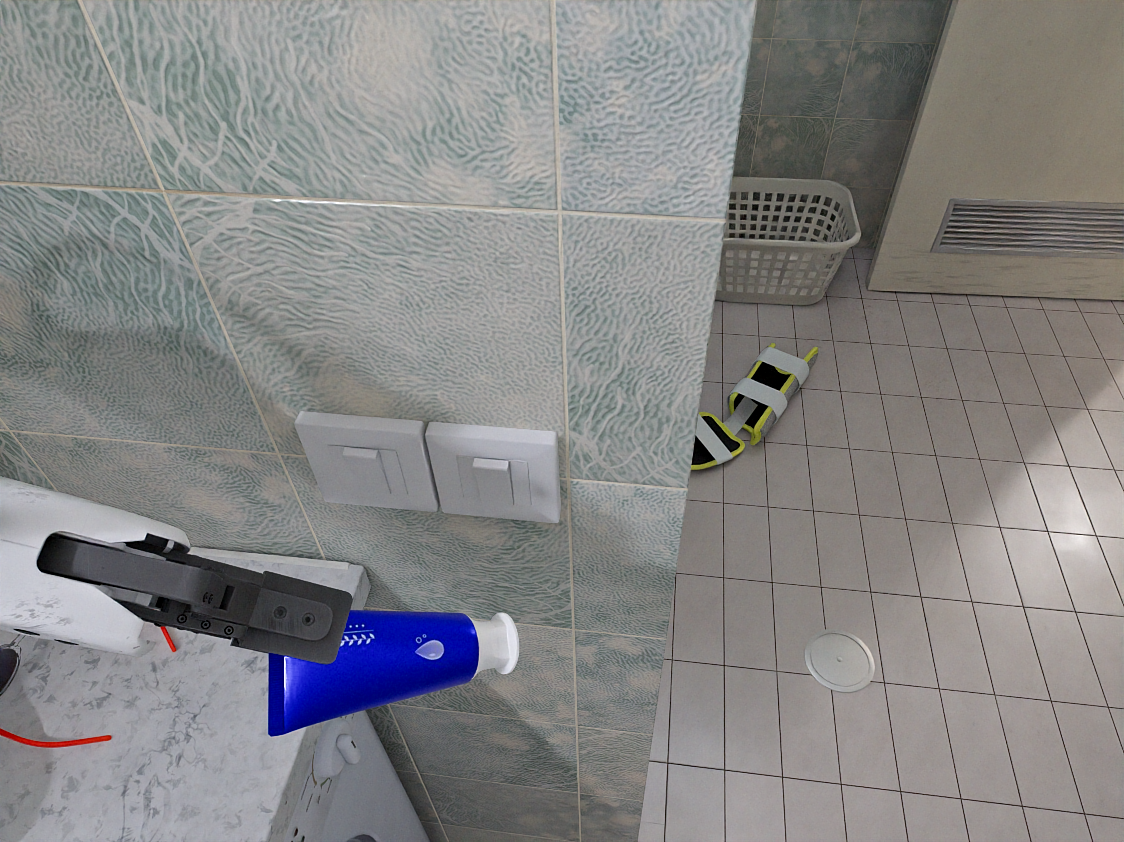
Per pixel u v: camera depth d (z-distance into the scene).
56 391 0.536
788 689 1.495
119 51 0.354
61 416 0.555
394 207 0.395
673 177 0.364
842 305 2.274
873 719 1.453
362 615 0.367
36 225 0.433
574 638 0.696
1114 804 1.345
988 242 2.156
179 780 0.531
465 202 0.388
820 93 2.140
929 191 2.065
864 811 1.345
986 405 1.991
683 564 1.689
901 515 1.765
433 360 0.469
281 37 0.340
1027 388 2.029
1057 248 2.155
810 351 2.003
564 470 0.528
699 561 1.693
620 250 0.397
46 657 0.594
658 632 0.669
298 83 0.354
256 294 0.449
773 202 2.336
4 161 0.405
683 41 0.320
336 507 0.594
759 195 2.381
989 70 1.834
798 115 2.191
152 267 0.444
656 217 0.381
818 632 1.573
